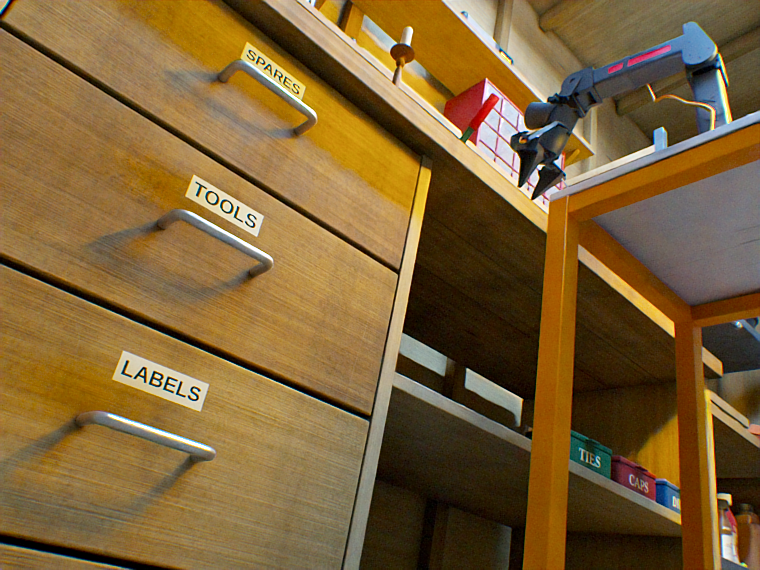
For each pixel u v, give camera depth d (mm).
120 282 584
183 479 581
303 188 762
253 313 673
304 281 730
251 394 649
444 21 1721
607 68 1302
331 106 828
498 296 1295
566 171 2425
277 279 705
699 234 1015
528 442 962
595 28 2601
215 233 616
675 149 867
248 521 614
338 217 790
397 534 1452
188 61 692
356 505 706
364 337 772
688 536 1035
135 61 648
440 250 1176
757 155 795
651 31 2576
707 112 1098
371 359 772
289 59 796
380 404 765
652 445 1476
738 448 1947
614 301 1225
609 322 1306
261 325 677
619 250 1064
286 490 651
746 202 927
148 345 588
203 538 581
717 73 1129
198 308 631
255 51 760
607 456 1128
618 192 912
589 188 964
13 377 507
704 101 1116
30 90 570
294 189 752
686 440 1106
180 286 624
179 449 545
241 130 719
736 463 2084
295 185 755
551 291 923
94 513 524
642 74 1261
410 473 1269
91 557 1017
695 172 842
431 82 1960
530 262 1156
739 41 2523
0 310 512
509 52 2340
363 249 810
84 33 618
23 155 552
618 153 2796
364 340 771
